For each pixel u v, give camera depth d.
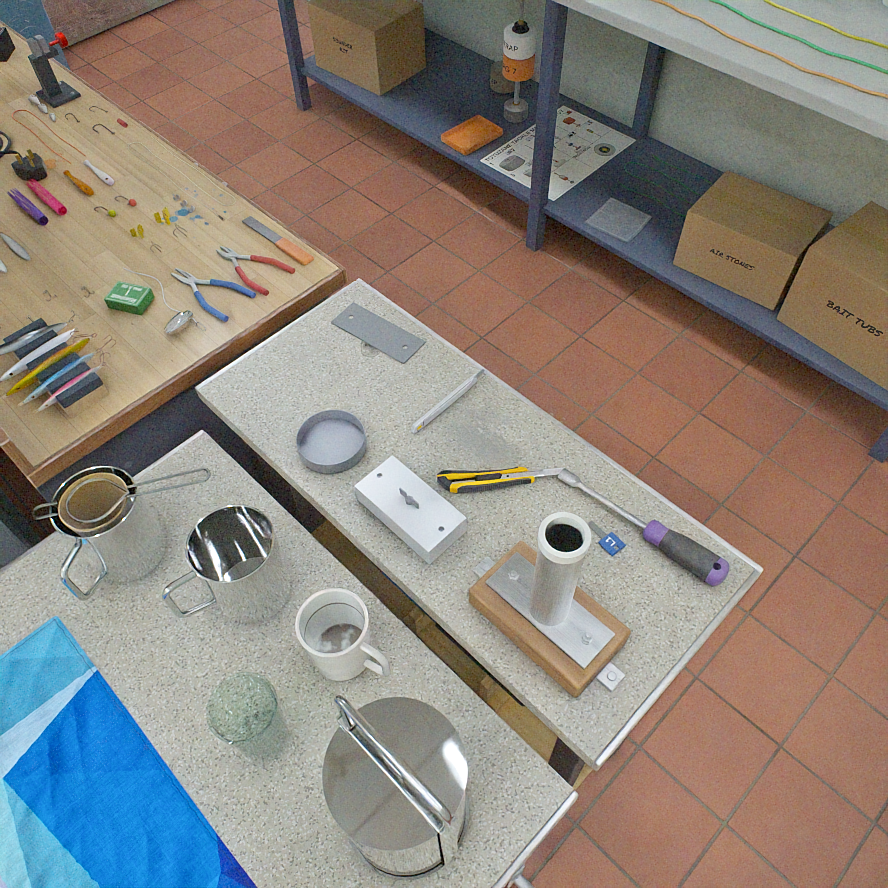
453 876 0.780
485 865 0.785
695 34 1.617
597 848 1.452
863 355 1.866
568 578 0.734
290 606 0.954
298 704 0.884
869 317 1.797
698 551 0.885
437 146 2.492
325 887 0.777
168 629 0.940
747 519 1.854
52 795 0.832
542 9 2.549
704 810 1.485
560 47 1.917
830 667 1.641
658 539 0.906
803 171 2.233
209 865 0.789
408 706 0.700
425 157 2.726
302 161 2.728
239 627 0.939
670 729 1.574
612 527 0.940
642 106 2.415
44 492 1.066
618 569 0.908
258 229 1.272
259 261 1.229
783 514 1.859
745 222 1.966
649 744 1.558
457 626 0.871
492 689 1.279
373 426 1.038
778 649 1.667
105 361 1.116
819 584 1.752
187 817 0.816
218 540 0.929
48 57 1.468
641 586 0.894
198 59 3.148
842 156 2.126
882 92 1.476
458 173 2.668
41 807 0.825
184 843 0.802
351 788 0.659
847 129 2.073
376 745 0.626
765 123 2.229
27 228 1.295
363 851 0.704
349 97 2.678
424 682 0.895
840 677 1.628
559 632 0.822
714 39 1.603
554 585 0.745
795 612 1.714
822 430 2.001
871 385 1.879
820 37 1.599
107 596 0.967
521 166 2.419
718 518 1.857
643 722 1.584
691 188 2.338
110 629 0.941
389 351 1.113
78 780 0.840
